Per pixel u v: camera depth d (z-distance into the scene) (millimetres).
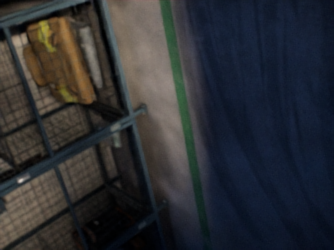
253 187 1959
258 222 2052
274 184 1838
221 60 1742
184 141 2229
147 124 2445
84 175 2882
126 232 2485
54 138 2648
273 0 1421
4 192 1873
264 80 1613
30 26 2143
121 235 2470
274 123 1674
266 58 1557
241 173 1981
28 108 2460
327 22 1307
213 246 2501
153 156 2564
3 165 2454
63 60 2111
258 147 1809
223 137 1962
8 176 2048
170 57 1994
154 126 2395
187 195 2463
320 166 1592
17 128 2428
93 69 2200
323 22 1318
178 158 2353
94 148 2885
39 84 2310
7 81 2350
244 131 1832
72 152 2077
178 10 1804
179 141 2266
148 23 2006
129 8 2067
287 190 1791
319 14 1316
